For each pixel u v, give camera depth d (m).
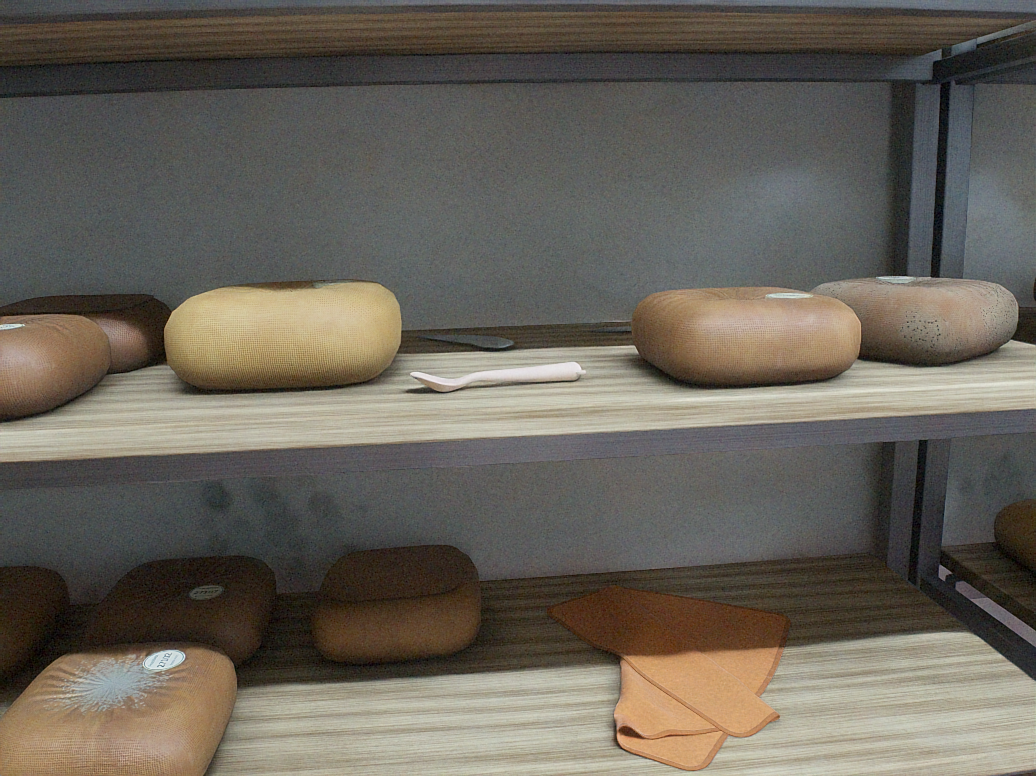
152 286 1.042
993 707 0.795
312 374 0.682
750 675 0.871
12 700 0.852
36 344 0.611
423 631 0.893
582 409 0.625
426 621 0.893
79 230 1.020
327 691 0.866
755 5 0.611
